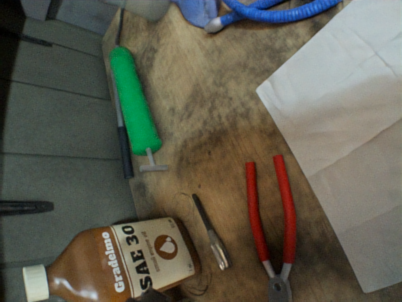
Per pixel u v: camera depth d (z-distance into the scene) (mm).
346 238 196
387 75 174
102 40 714
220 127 318
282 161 241
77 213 392
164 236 318
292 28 244
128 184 506
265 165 265
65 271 214
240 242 284
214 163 323
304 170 230
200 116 348
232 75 306
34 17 563
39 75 486
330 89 212
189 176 359
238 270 283
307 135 230
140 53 502
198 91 354
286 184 234
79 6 629
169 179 396
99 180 461
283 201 234
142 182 461
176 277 289
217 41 329
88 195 426
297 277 228
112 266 243
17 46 477
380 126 180
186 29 385
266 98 267
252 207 261
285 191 233
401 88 165
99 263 237
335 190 207
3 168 336
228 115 309
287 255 225
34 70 482
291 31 245
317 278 212
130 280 246
